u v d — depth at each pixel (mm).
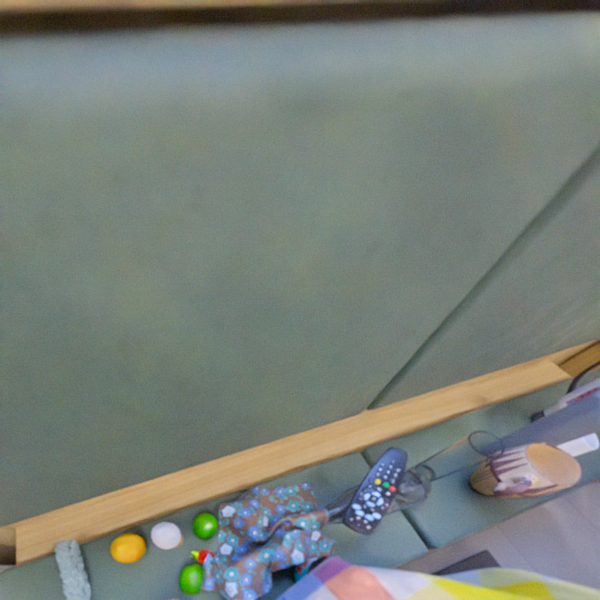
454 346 360
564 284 313
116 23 104
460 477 491
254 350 232
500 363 488
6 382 177
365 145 129
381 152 134
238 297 180
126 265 140
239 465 571
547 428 402
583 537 882
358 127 122
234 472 564
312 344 252
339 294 208
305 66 103
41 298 140
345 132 122
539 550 863
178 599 397
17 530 506
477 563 831
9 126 91
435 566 840
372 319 249
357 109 117
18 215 110
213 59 95
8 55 84
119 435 276
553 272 283
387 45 107
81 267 134
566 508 929
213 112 104
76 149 100
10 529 540
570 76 133
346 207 152
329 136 122
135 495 539
